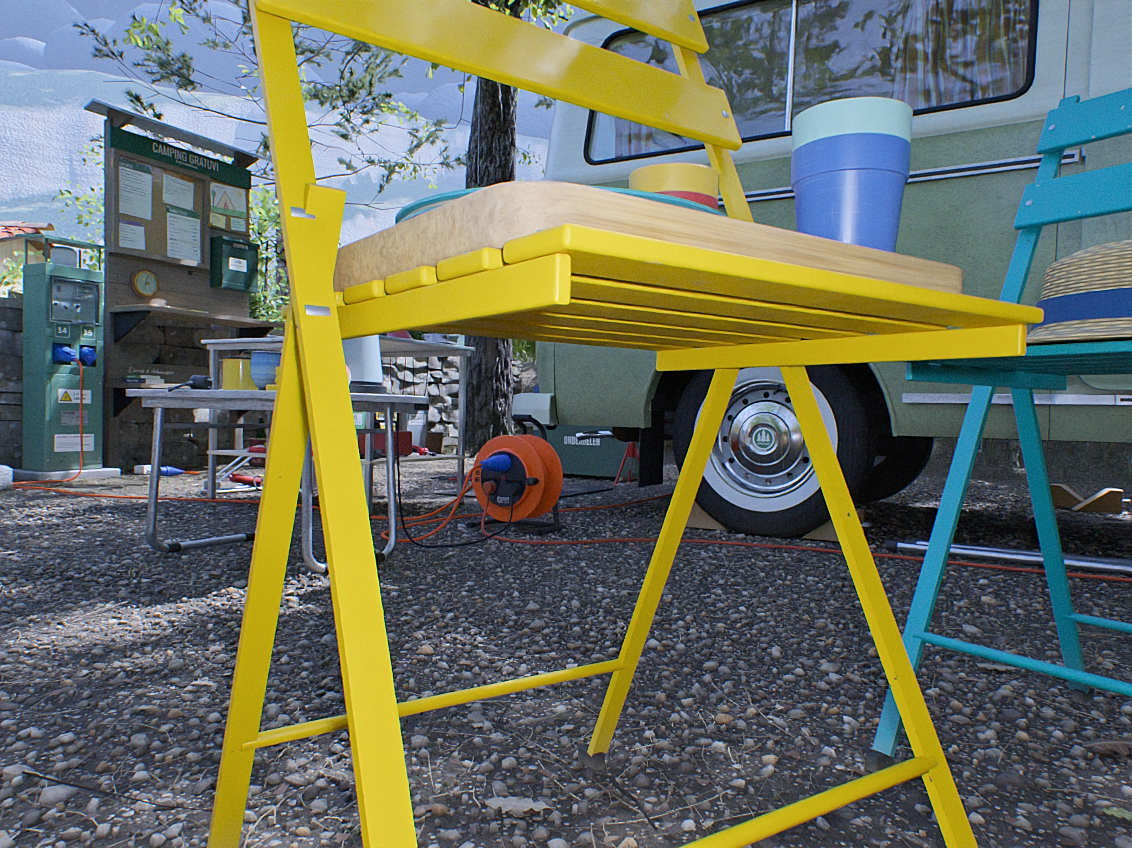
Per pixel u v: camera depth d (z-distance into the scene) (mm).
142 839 767
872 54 3430
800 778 915
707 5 2735
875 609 638
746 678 1243
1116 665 1383
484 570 2038
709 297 444
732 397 2759
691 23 812
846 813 830
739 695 1185
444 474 4942
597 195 368
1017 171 2253
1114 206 992
